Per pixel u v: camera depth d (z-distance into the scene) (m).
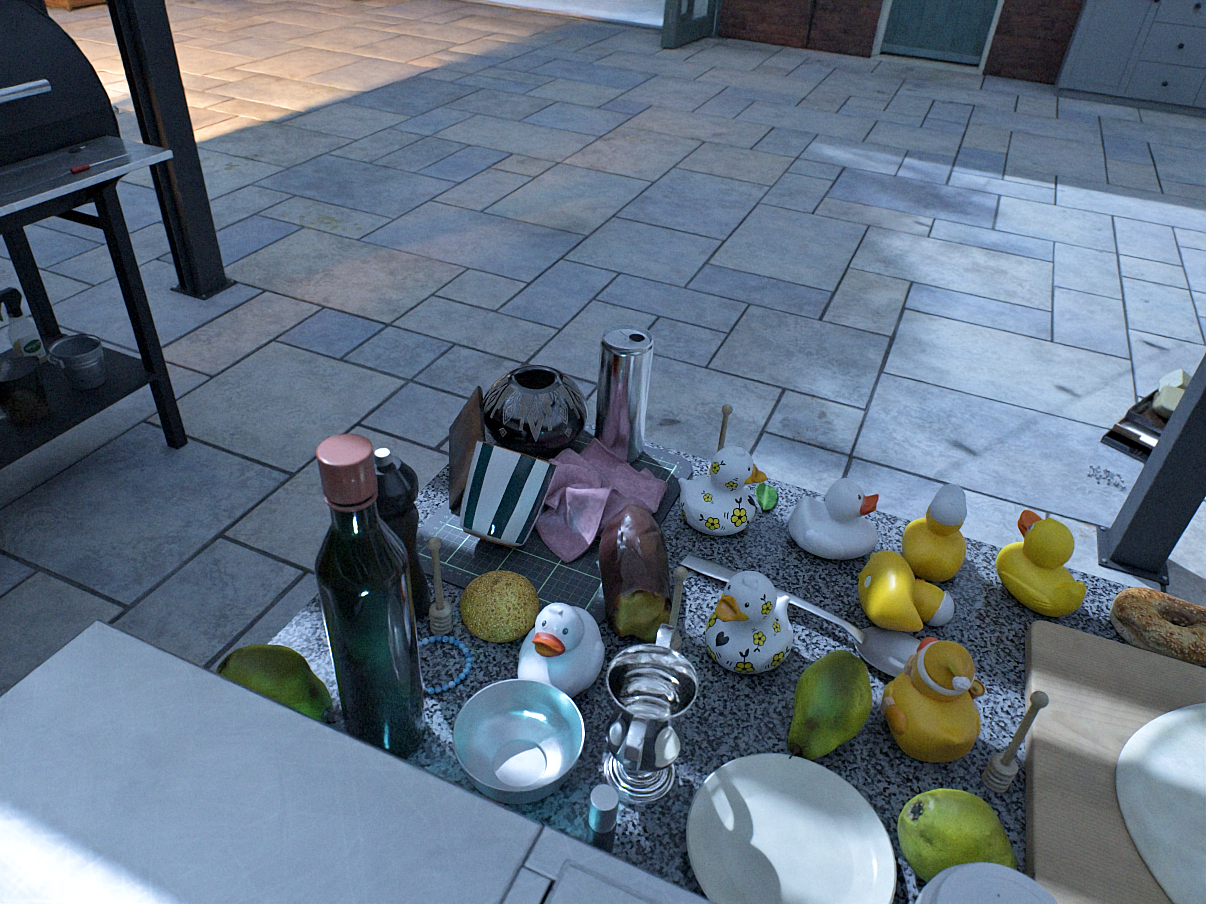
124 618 1.954
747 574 0.724
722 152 5.005
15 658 1.849
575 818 0.643
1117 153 5.434
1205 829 0.639
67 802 0.418
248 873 0.395
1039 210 4.496
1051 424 2.826
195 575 2.073
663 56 6.989
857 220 4.236
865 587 0.813
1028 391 2.991
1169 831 0.636
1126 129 5.920
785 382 2.950
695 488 0.900
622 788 0.655
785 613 0.769
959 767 0.697
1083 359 3.201
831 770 0.688
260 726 0.458
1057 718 0.717
